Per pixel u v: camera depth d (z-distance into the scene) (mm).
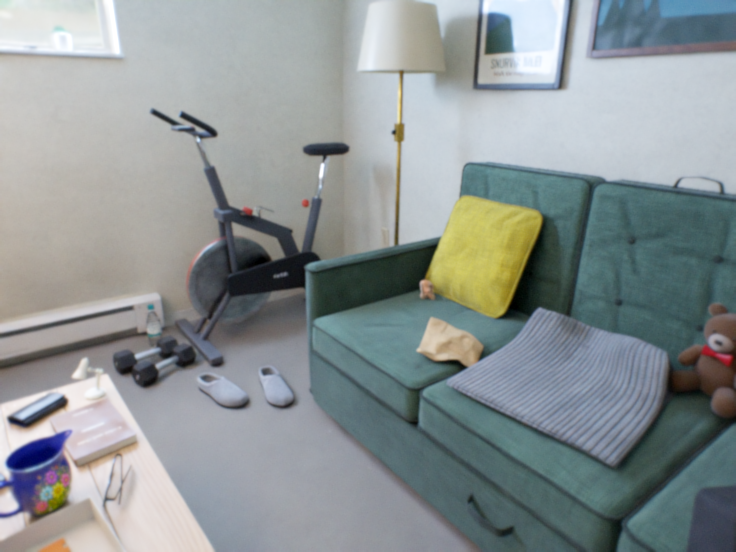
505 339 1671
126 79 2284
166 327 2696
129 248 2492
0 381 2177
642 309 1568
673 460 1131
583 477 1063
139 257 2532
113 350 2449
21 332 2306
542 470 1100
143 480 1043
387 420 1553
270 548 1387
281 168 2864
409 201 2686
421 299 1961
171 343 2360
